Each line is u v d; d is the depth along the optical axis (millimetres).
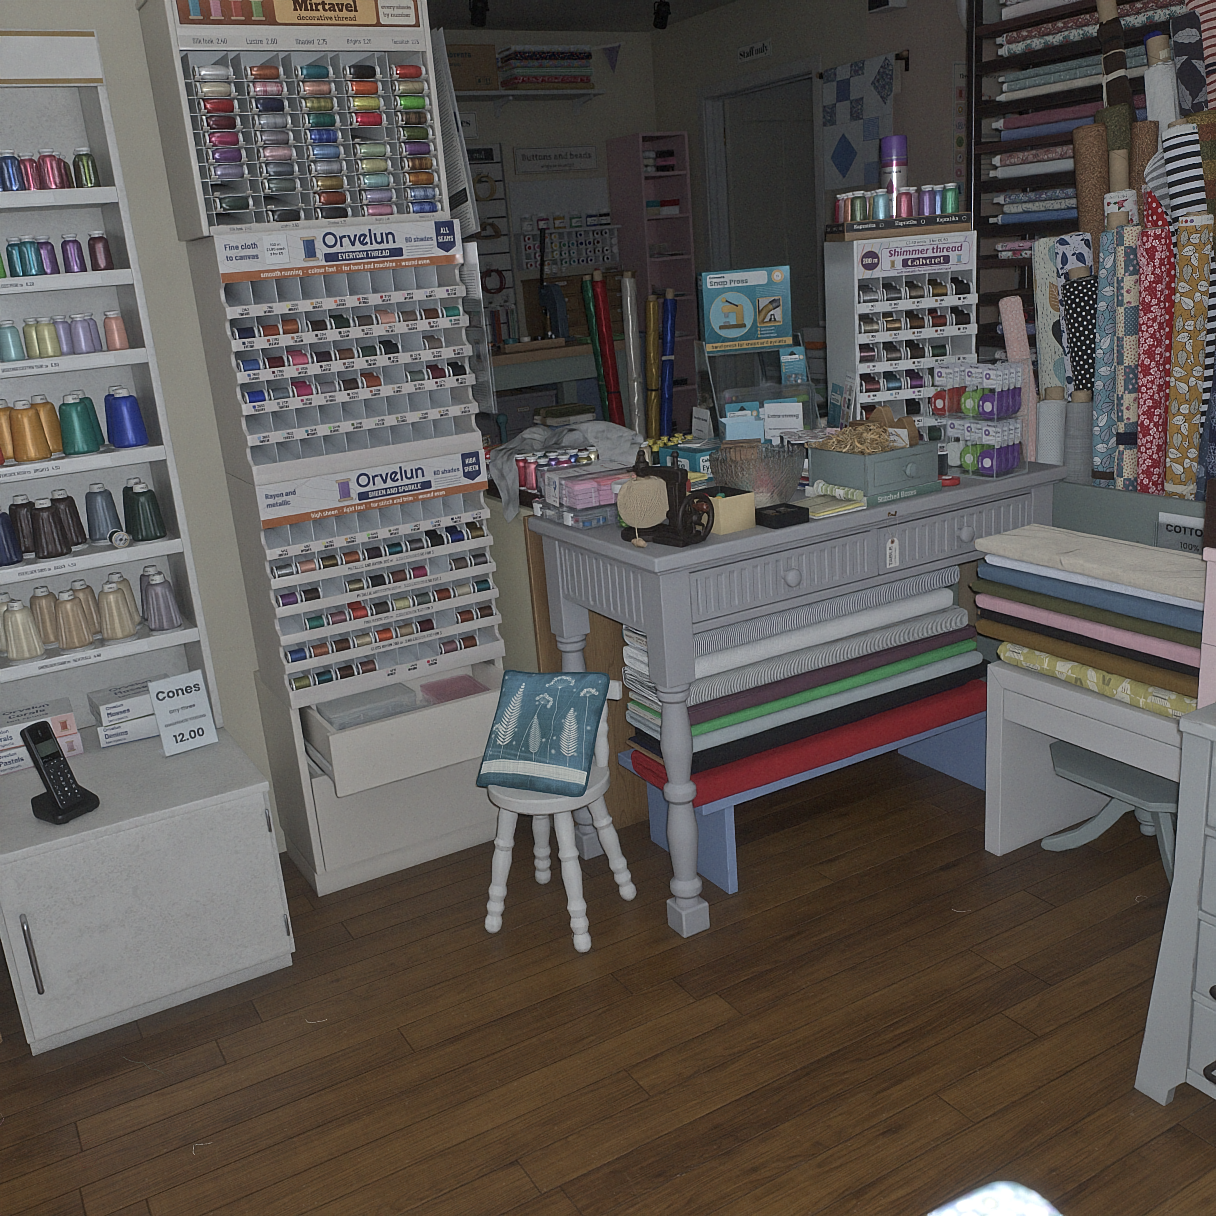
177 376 2448
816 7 6023
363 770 2319
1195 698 2025
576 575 2385
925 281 2629
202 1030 2145
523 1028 2075
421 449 2415
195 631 2365
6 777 2272
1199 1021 1685
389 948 2354
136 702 2384
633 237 7233
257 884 2188
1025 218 3424
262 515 2281
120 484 2430
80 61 2057
